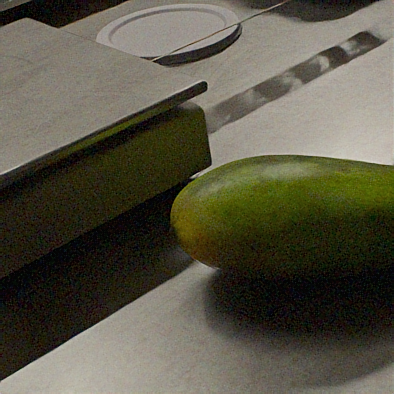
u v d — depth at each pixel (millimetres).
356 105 526
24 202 389
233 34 647
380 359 331
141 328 366
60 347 363
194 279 392
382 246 349
